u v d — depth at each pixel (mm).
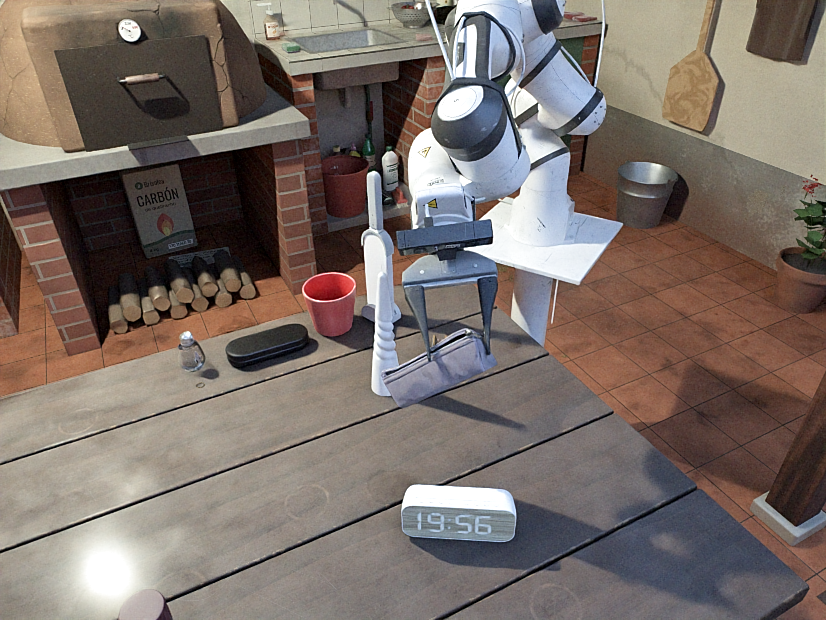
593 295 2727
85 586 805
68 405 1090
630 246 3087
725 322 2544
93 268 3000
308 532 867
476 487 926
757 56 2678
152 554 842
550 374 1136
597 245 1541
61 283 2278
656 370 2302
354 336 1243
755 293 2718
